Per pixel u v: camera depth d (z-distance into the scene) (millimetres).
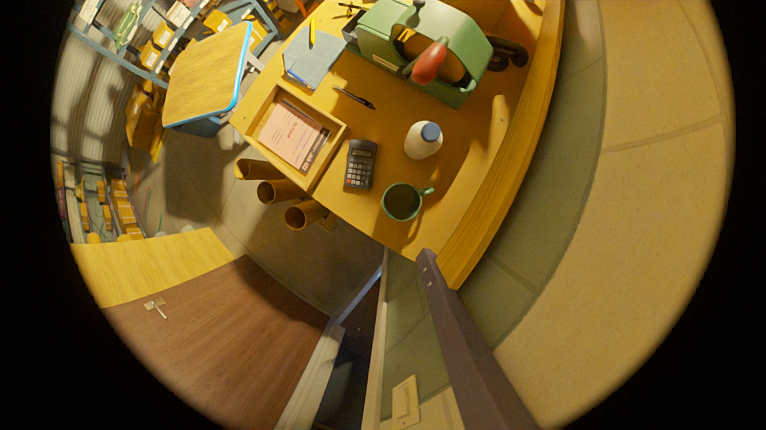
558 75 383
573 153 236
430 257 387
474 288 264
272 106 522
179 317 301
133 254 345
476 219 338
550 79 340
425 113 521
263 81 547
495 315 179
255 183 1346
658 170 76
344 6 571
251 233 1258
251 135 502
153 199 1256
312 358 654
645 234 65
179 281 554
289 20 1672
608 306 58
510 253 250
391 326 384
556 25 386
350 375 748
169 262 596
